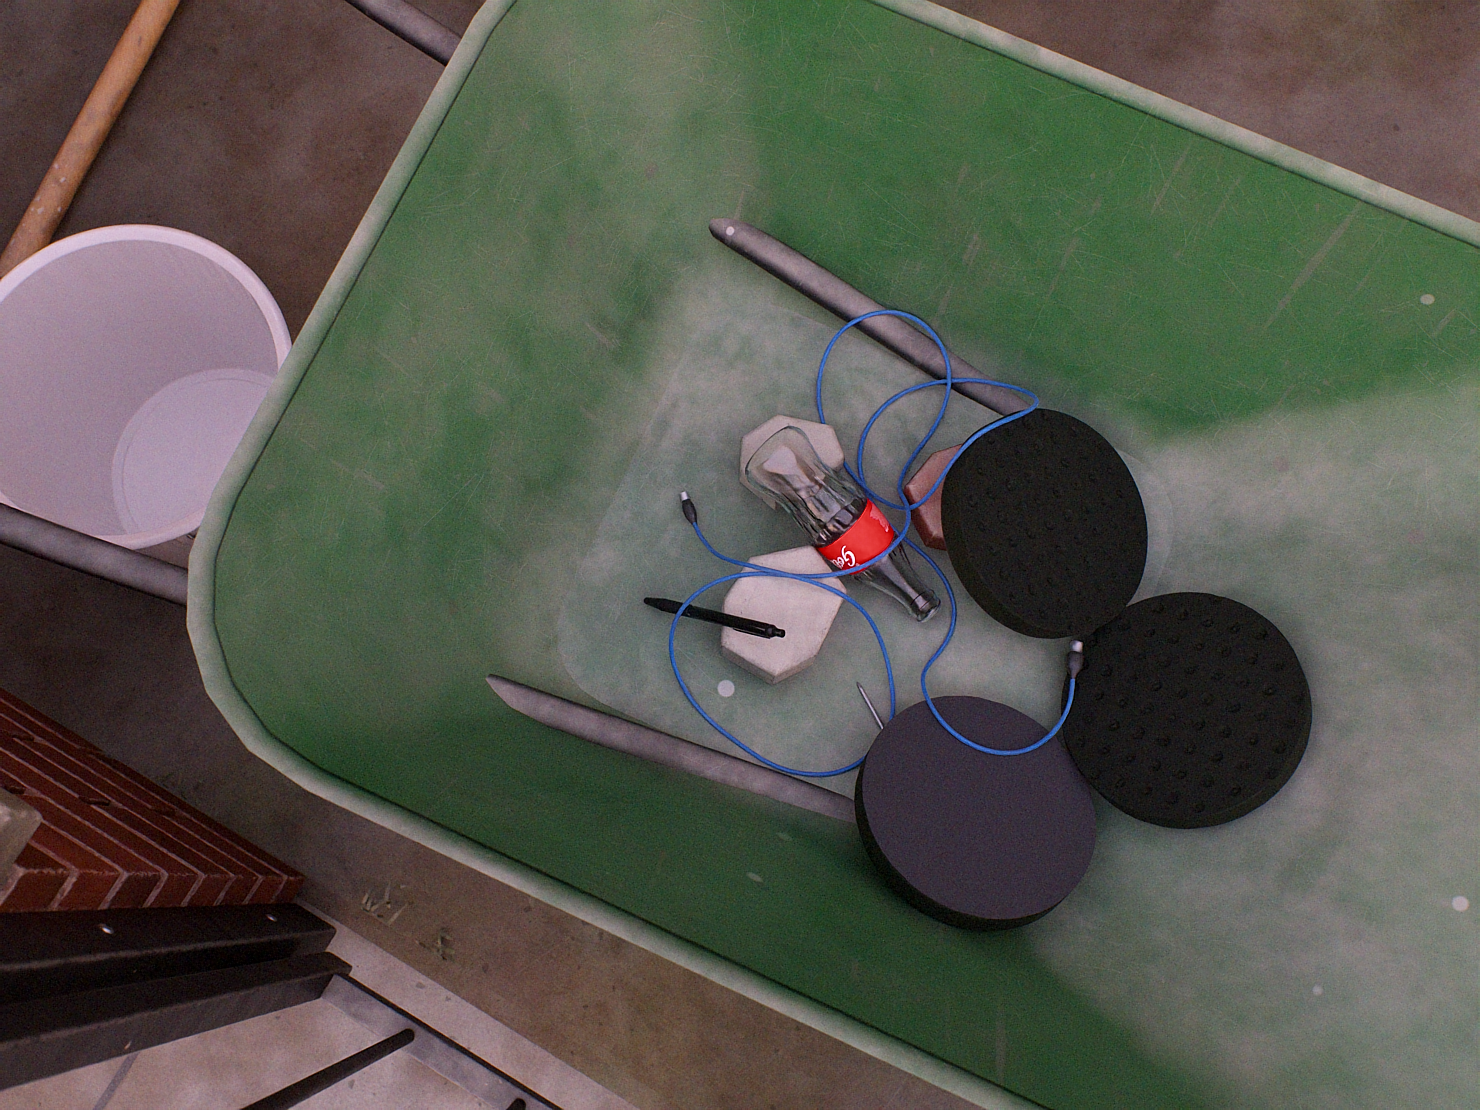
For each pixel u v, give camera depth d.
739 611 1.039
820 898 0.936
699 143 1.062
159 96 1.546
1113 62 1.570
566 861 0.839
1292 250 0.958
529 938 1.356
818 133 1.032
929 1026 0.826
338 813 1.380
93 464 1.413
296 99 1.547
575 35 0.977
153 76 1.551
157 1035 0.843
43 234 1.481
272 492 0.881
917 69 0.965
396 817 0.820
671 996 1.346
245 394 1.469
